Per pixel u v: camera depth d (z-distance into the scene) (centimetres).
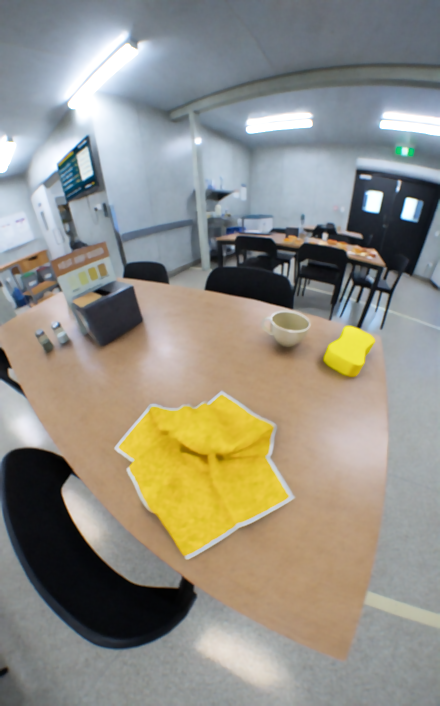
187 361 53.4
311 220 413.6
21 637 28.0
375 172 269.1
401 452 88.5
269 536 23.0
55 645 29.7
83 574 19.2
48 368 54.1
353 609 13.4
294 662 30.1
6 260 289.5
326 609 14.2
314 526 23.1
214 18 47.9
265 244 181.0
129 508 26.6
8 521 17.9
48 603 11.5
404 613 33.3
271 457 32.8
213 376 48.8
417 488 71.2
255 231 243.2
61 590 14.1
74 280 56.6
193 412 38.5
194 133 190.5
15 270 196.7
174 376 49.4
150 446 33.4
